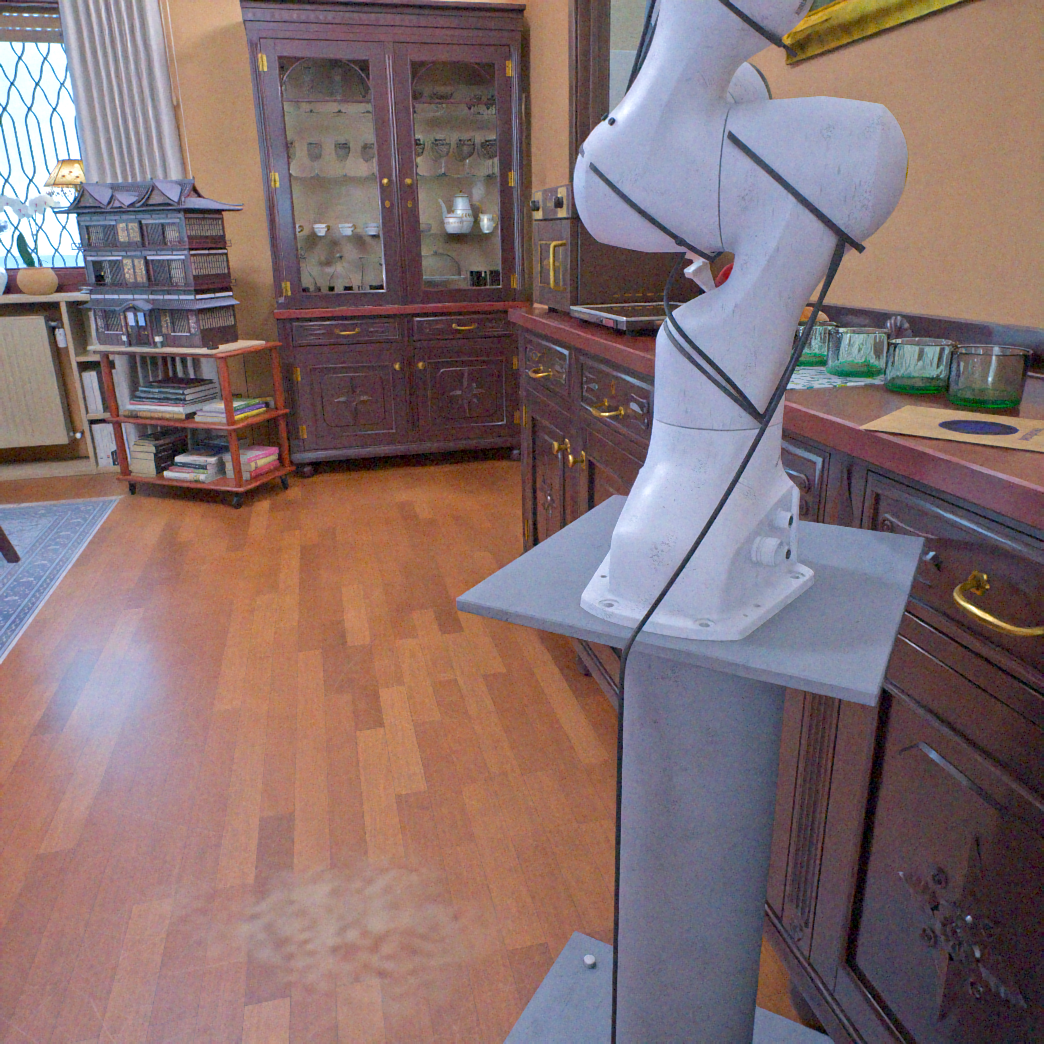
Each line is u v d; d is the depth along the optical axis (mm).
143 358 4048
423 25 3598
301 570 2942
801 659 604
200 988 1301
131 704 2108
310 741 1937
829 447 985
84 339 4239
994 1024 820
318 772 1823
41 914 1451
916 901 918
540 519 2425
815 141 595
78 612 2641
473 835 1622
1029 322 1279
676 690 743
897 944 960
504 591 730
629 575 674
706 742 750
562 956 1330
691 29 595
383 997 1279
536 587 737
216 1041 1214
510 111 3795
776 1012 1242
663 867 809
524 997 1275
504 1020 1238
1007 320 1319
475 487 3877
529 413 2405
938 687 849
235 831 1646
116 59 3659
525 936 1386
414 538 3234
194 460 3707
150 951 1371
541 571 772
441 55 3657
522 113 4008
